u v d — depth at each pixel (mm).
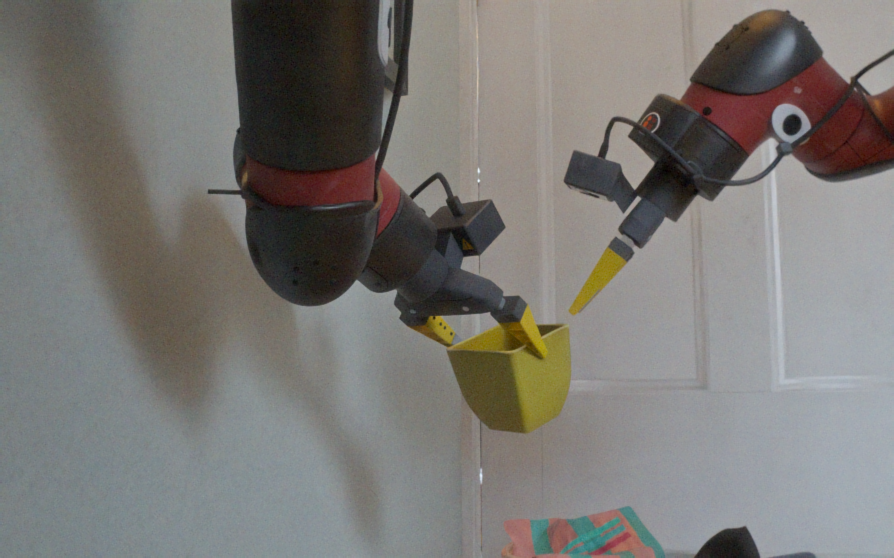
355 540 1189
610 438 1667
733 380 1612
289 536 1018
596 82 1760
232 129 936
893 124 886
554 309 1738
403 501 1361
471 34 1730
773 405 1587
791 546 1553
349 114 571
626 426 1661
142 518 769
